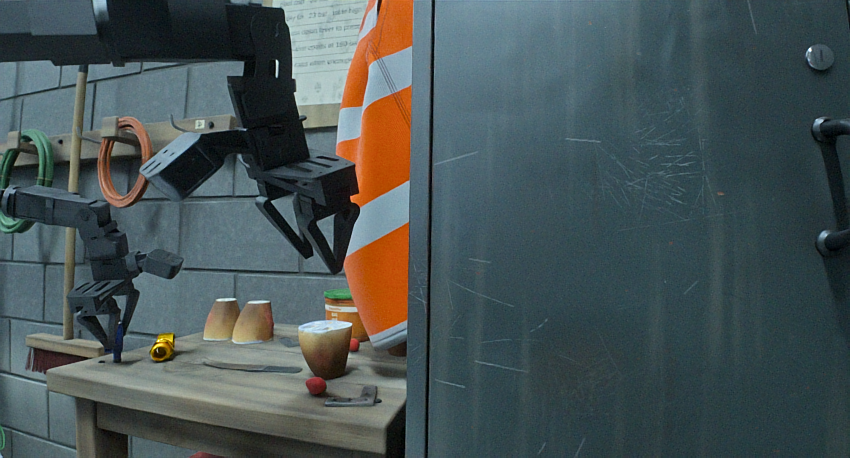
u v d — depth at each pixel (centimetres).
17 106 124.0
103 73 113.9
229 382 52.4
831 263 27.1
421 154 34.8
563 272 31.6
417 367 34.1
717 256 29.0
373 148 50.7
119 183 110.3
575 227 31.5
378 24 52.2
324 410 44.4
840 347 26.7
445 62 34.5
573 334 31.3
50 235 117.0
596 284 31.0
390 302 51.9
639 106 30.7
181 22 22.2
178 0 21.8
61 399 113.6
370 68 50.8
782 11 28.3
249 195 99.4
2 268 122.5
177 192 25.4
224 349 69.3
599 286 30.9
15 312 120.2
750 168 28.6
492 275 32.9
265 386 51.5
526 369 32.0
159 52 22.3
